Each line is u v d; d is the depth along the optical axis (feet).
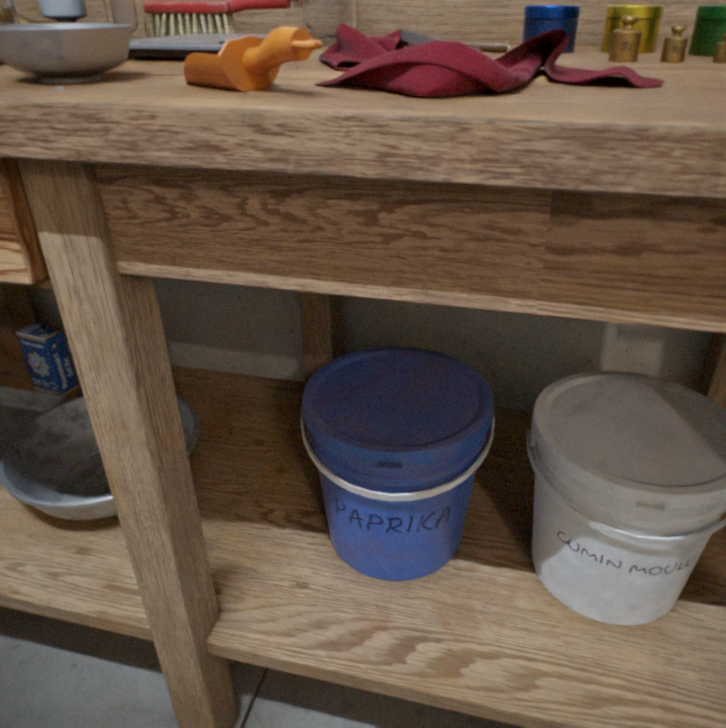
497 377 4.027
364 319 4.049
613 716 2.264
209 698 2.629
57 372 4.010
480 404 2.604
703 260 1.320
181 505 2.198
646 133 1.113
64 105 1.352
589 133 1.135
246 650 2.496
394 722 2.975
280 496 3.267
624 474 2.227
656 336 3.644
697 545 2.361
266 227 1.522
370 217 1.447
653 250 1.334
